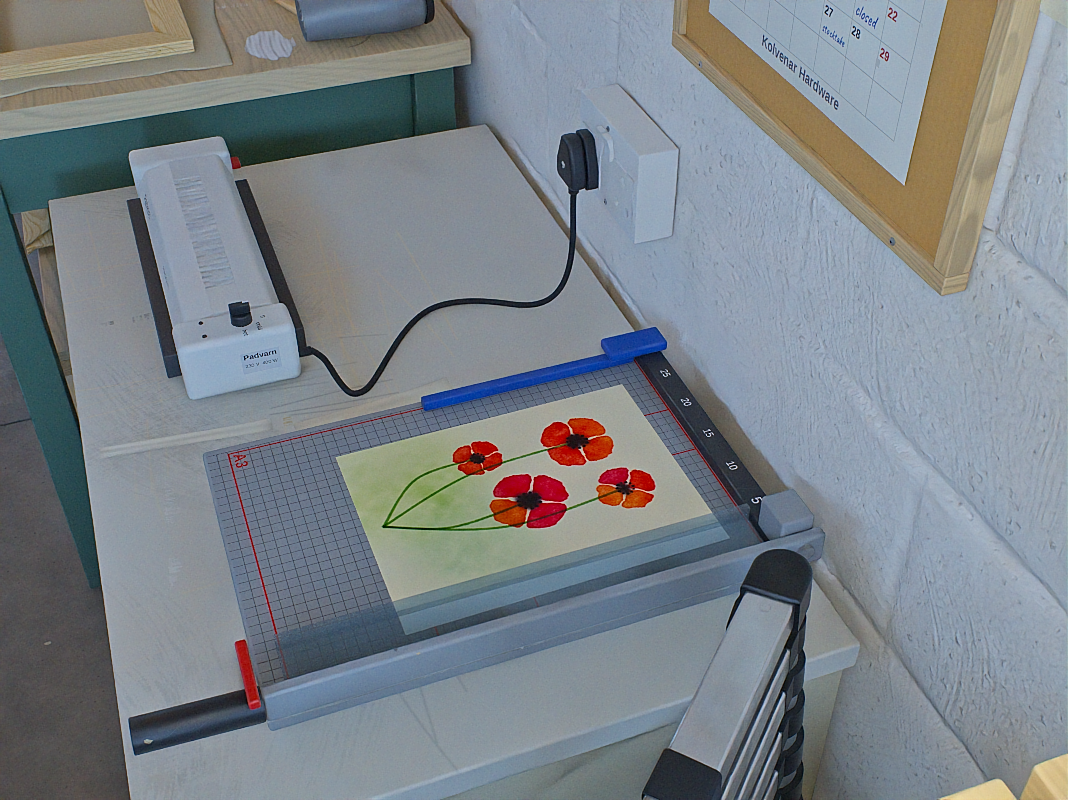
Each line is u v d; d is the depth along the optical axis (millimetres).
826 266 1004
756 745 891
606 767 1061
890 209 869
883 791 1118
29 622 2115
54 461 1983
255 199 1621
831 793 1234
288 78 1699
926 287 880
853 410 1013
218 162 1545
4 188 1707
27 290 1788
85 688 2010
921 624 991
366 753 980
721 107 1112
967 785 982
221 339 1270
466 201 1616
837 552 1093
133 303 1445
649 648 1058
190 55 1717
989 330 827
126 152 1736
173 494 1203
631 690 1025
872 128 864
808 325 1057
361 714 1008
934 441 919
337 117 1814
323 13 1705
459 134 1754
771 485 1194
